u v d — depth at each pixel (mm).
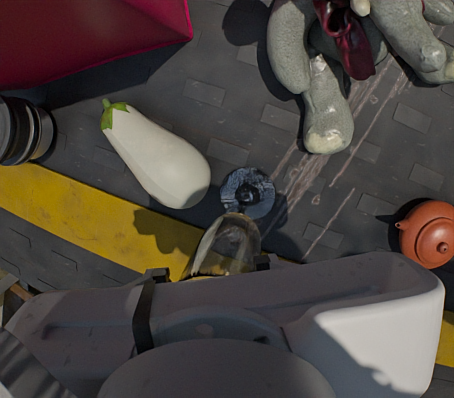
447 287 421
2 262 578
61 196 459
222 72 387
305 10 270
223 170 421
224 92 393
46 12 168
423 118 365
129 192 448
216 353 73
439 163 377
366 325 98
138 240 459
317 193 411
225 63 384
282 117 391
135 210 447
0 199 482
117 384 70
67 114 430
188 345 77
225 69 386
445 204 355
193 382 62
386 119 374
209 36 377
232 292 146
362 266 153
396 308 99
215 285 155
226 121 403
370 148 386
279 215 427
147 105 411
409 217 370
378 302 101
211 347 75
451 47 334
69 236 477
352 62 291
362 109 376
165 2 280
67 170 453
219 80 391
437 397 507
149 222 449
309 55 325
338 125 339
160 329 103
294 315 125
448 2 266
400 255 152
